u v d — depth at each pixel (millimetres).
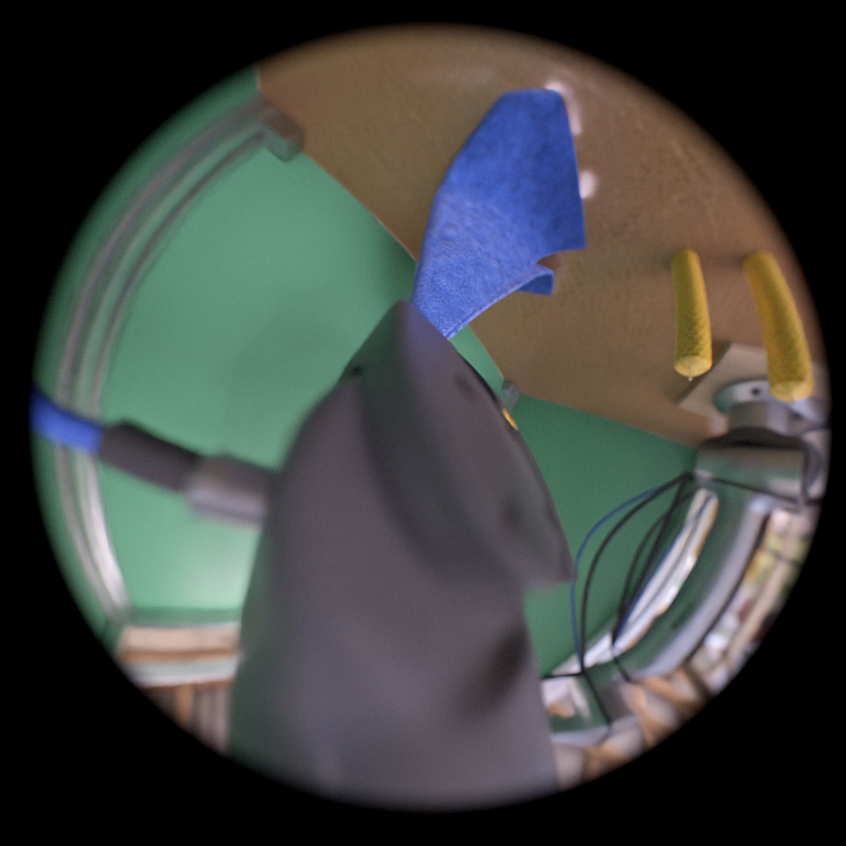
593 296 149
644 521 215
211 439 157
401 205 153
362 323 243
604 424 351
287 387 209
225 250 100
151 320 73
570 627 204
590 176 52
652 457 247
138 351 71
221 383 151
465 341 383
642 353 158
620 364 202
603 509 285
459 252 110
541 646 212
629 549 213
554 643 201
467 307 123
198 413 139
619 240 81
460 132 58
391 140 74
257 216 102
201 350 124
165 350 94
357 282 214
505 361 433
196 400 134
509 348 369
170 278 72
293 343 195
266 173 79
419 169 101
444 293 117
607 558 234
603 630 159
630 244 77
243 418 181
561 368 317
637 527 220
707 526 775
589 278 133
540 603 272
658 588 131
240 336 150
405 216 169
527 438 490
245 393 175
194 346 117
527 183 80
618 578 200
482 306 130
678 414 174
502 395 563
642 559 186
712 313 59
